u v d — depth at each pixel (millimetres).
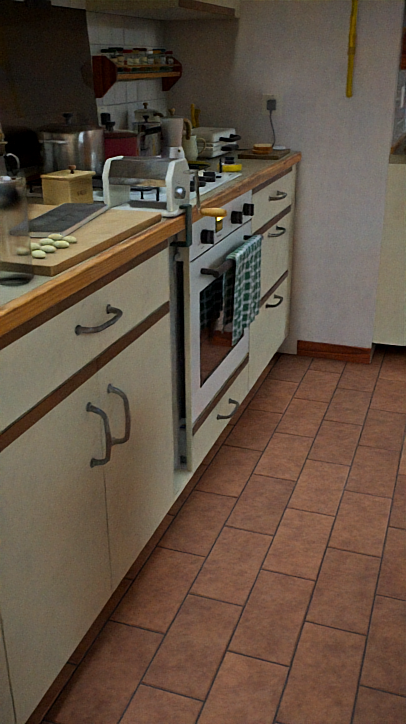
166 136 2198
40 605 1336
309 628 1697
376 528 2058
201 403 2127
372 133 2820
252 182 2286
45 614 1359
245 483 2284
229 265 2017
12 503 1200
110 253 1396
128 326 1560
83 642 1660
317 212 3006
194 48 2927
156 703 1502
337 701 1504
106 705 1498
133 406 1641
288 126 2916
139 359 1640
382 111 2778
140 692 1529
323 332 3193
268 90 2891
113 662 1605
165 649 1640
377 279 3025
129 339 1570
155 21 2844
